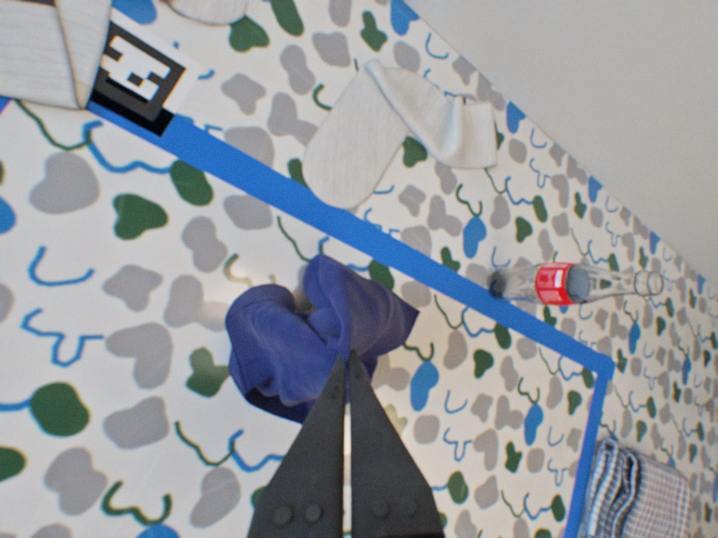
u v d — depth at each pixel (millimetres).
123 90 242
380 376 329
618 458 450
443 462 359
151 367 244
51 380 220
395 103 331
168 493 247
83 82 231
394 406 335
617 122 396
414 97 353
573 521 452
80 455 225
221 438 263
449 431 364
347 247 317
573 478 456
